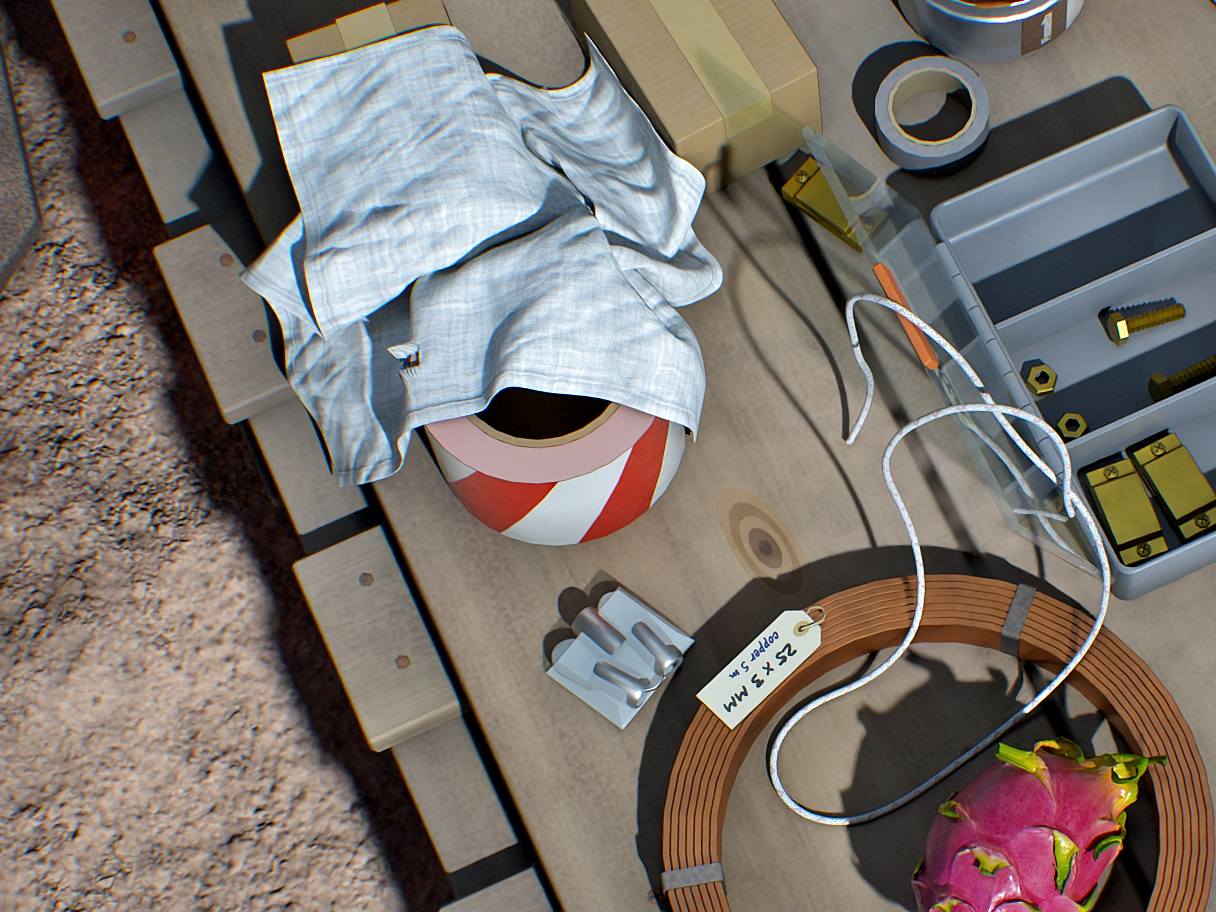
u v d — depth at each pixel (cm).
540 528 148.0
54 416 213.3
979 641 146.9
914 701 146.8
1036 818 137.0
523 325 143.4
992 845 136.4
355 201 148.2
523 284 144.9
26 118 221.1
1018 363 151.9
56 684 206.8
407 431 144.5
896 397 152.3
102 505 211.0
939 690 146.9
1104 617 147.9
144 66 164.0
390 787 203.7
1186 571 147.5
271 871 202.1
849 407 151.9
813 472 150.8
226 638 207.5
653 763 146.2
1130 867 145.8
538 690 147.5
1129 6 158.8
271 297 150.6
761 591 148.9
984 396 136.3
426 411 144.0
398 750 152.9
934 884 137.1
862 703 146.8
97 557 209.8
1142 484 148.3
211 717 205.7
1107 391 151.3
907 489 150.4
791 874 144.2
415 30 152.2
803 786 145.6
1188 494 148.1
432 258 147.1
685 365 144.1
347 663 152.5
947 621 145.4
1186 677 146.8
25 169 217.5
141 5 165.3
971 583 146.1
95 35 164.7
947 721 146.4
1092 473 148.9
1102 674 144.4
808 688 147.2
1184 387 151.3
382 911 201.0
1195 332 152.2
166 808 203.7
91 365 214.5
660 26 151.8
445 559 149.9
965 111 157.1
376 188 148.2
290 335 155.0
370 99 150.6
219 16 160.3
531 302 143.9
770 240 155.0
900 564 149.1
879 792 145.4
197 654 207.2
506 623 148.7
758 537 149.7
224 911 201.3
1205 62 157.6
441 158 148.6
